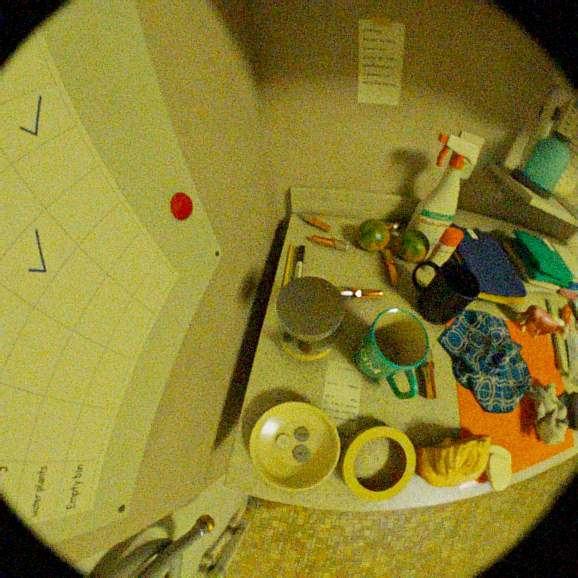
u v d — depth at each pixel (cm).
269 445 21.7
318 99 30.8
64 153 5.4
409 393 18.6
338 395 25.7
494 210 36.6
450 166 27.8
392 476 17.2
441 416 20.8
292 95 31.0
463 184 35.4
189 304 19.2
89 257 8.3
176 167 14.3
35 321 5.2
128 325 11.6
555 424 10.7
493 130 22.4
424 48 16.5
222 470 29.6
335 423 23.3
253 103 28.4
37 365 5.1
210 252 22.4
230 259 29.8
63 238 6.6
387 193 44.0
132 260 11.6
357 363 27.1
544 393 14.1
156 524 13.5
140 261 12.4
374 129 33.2
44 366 5.4
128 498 8.3
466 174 32.8
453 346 26.7
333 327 18.9
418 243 35.1
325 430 21.9
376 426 21.1
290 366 29.1
